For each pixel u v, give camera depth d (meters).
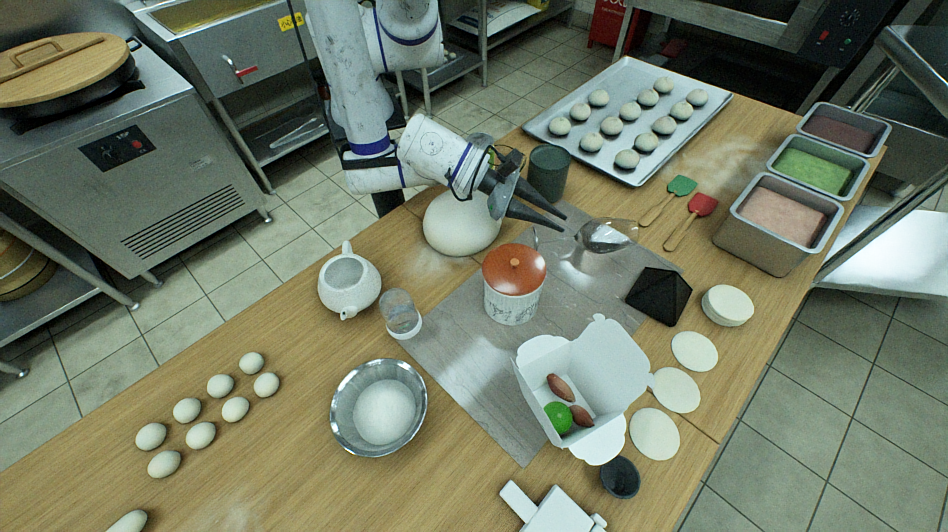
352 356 0.729
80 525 0.579
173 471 0.613
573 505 0.558
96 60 1.394
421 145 0.702
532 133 1.091
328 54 0.654
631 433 0.632
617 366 0.565
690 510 1.256
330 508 0.583
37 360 1.639
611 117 1.095
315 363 0.723
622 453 0.617
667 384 0.679
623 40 2.480
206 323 1.724
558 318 0.763
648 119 1.155
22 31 1.529
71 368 1.613
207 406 0.681
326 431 0.650
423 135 0.699
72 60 1.398
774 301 0.774
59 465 0.630
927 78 1.024
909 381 1.483
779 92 2.328
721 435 0.629
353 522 0.572
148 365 1.611
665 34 2.880
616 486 0.589
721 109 1.178
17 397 1.545
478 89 2.841
